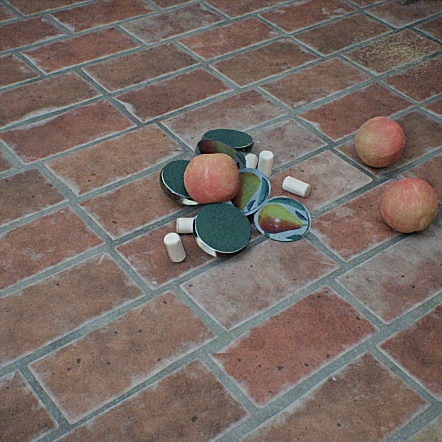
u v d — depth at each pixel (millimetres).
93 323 977
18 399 882
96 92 1401
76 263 1058
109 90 1411
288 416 886
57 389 894
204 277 1051
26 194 1164
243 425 875
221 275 1056
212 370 931
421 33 1668
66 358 930
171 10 1679
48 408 877
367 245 1124
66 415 869
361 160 1291
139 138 1298
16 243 1079
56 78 1429
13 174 1202
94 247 1084
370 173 1266
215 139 1168
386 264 1095
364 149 1233
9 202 1147
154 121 1344
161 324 980
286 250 1103
